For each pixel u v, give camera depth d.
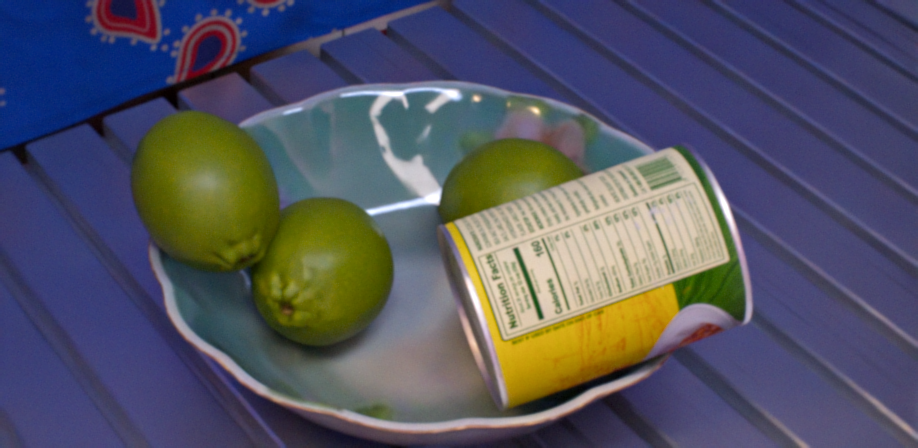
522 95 0.802
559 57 0.953
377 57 0.947
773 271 0.801
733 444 0.706
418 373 0.721
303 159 0.788
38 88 0.859
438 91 0.806
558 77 0.936
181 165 0.664
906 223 0.836
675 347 0.638
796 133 0.898
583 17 0.990
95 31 0.866
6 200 0.829
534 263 0.609
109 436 0.698
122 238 0.807
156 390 0.722
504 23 0.982
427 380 0.717
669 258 0.611
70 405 0.712
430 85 0.807
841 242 0.821
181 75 0.920
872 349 0.757
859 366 0.747
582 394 0.636
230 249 0.672
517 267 0.609
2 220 0.816
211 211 0.662
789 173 0.869
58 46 0.854
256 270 0.699
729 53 0.963
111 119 0.890
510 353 0.608
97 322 0.757
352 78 0.938
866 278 0.799
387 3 0.981
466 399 0.708
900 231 0.830
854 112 0.917
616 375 0.678
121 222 0.818
